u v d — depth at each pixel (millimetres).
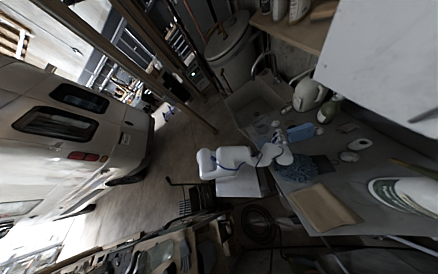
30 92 1862
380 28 224
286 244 1224
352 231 525
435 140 460
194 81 2486
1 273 4178
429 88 218
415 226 472
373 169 551
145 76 1111
